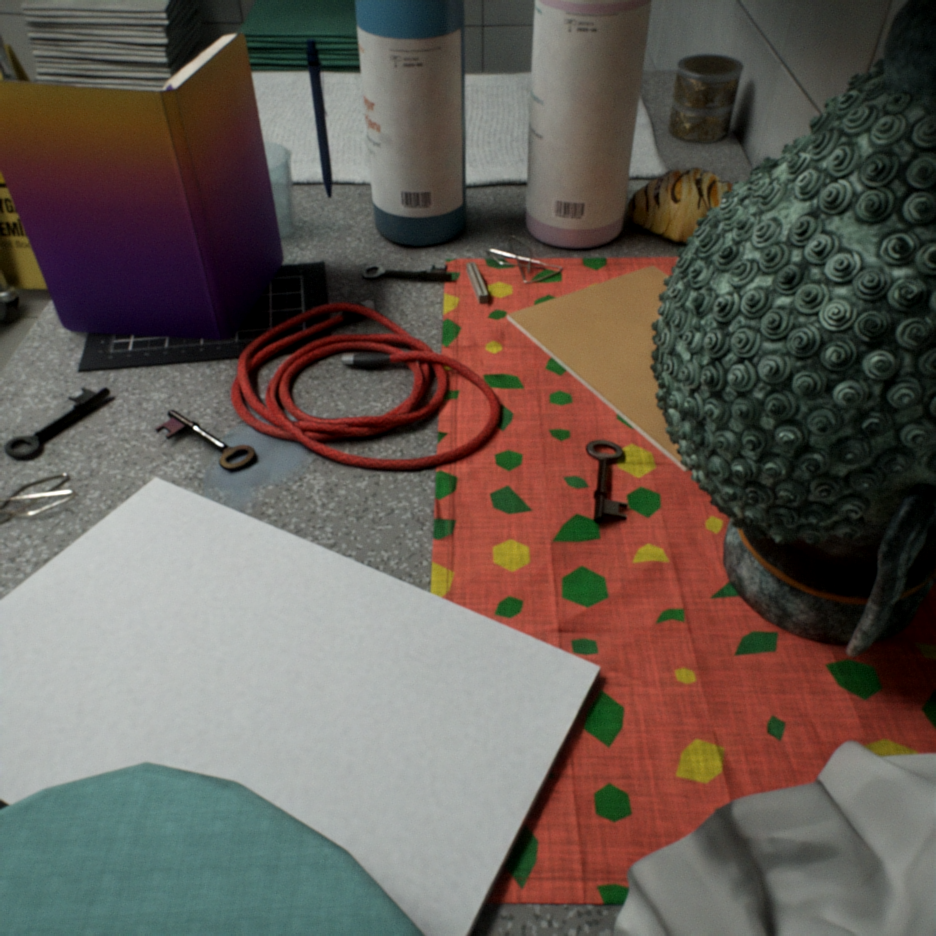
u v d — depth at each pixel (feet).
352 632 1.515
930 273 1.016
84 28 6.433
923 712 1.428
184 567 1.631
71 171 1.958
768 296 1.108
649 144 3.079
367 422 1.913
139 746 1.361
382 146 2.414
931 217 1.021
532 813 1.300
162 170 1.935
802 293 1.063
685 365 1.217
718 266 1.182
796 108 2.684
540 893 1.220
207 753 1.350
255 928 0.954
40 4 6.353
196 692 1.430
